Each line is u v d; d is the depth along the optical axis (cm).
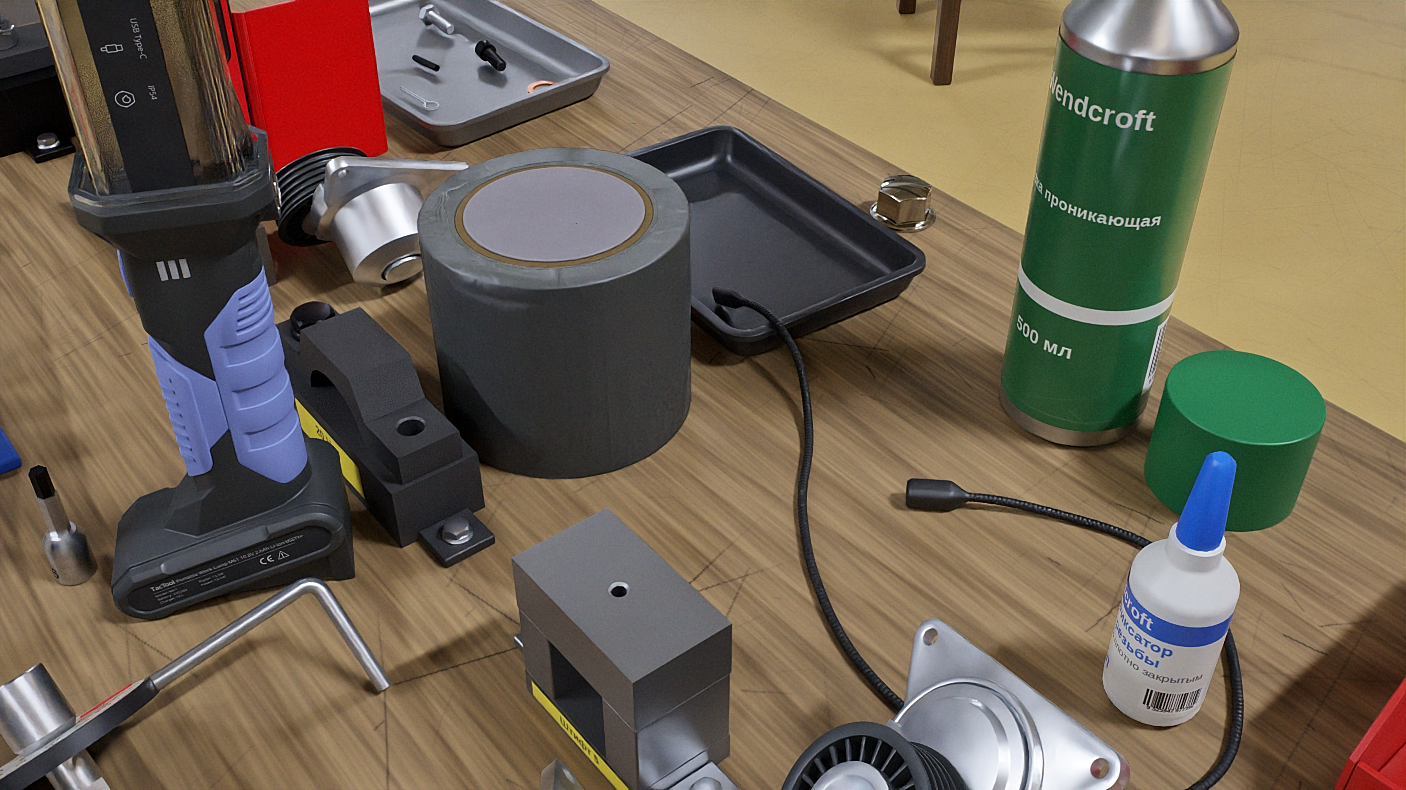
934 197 79.9
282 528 53.1
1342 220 240.8
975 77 284.8
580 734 49.0
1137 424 63.0
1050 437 62.4
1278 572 56.5
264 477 52.6
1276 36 300.5
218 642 48.9
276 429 51.8
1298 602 55.2
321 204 69.4
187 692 51.7
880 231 73.1
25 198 79.9
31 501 59.8
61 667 52.6
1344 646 53.4
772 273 73.3
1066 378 60.2
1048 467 61.6
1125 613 48.7
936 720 43.9
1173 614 46.7
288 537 53.6
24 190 80.6
